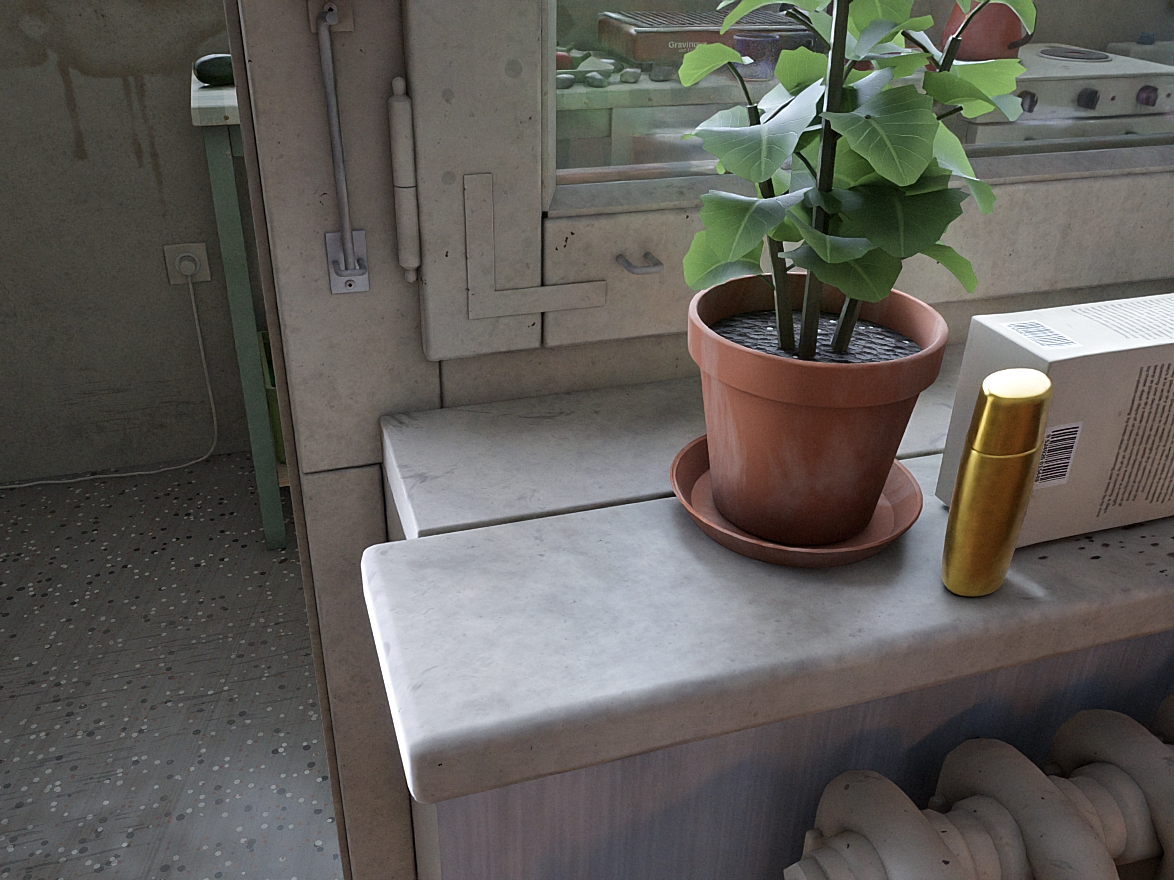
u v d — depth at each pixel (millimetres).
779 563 509
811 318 488
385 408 643
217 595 1934
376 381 633
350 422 640
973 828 628
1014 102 428
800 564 506
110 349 2212
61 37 1924
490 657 447
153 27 1964
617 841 694
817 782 733
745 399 482
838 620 475
